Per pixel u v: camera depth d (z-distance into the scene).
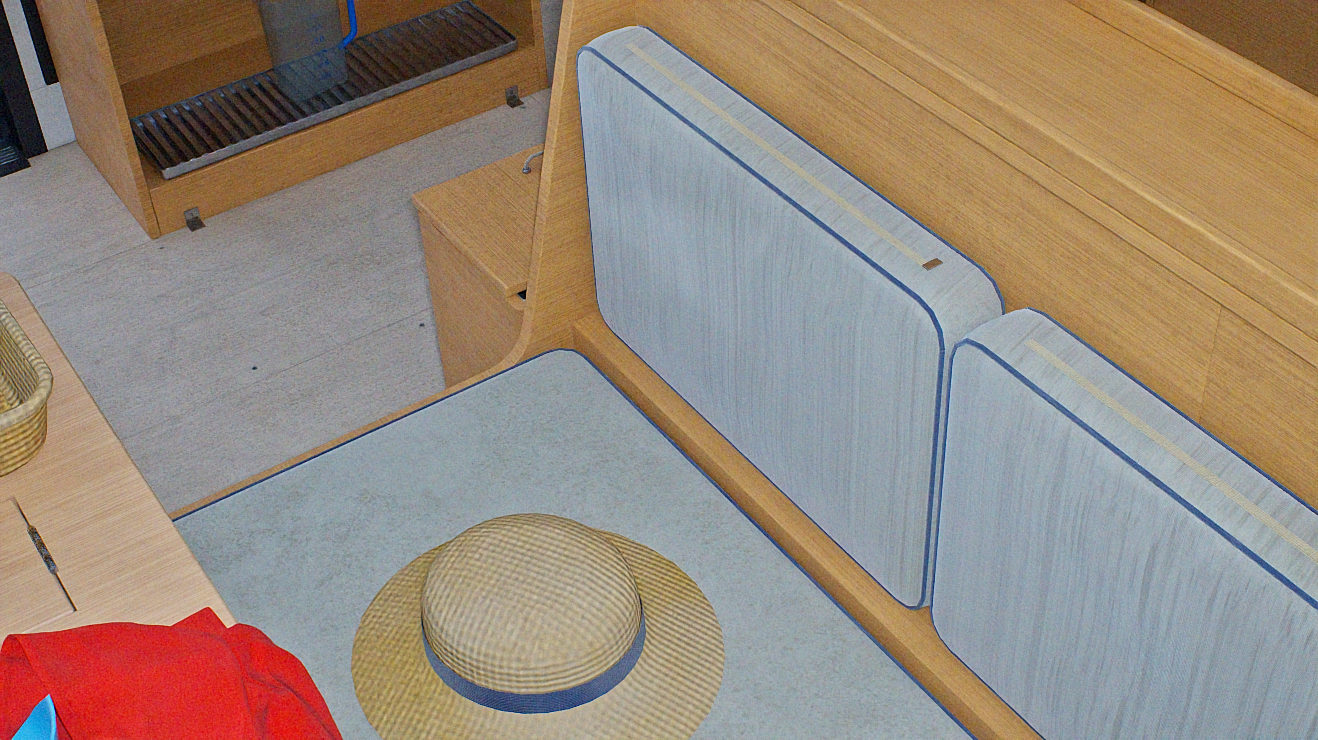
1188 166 1.277
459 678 1.505
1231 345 1.210
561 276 1.887
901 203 1.486
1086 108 1.341
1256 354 1.192
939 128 1.398
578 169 1.820
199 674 1.088
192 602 1.215
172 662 1.088
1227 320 1.203
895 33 1.383
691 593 1.626
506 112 3.092
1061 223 1.315
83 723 1.068
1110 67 1.385
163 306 2.717
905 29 1.442
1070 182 1.269
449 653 1.498
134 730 1.069
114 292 2.750
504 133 3.041
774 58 1.565
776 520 1.691
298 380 2.568
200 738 1.061
